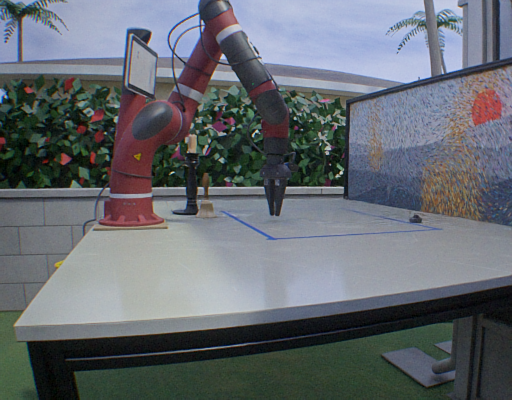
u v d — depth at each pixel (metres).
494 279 0.767
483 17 1.707
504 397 1.671
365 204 2.266
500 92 1.532
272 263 0.829
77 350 0.442
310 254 0.933
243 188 3.175
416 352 2.358
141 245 0.922
